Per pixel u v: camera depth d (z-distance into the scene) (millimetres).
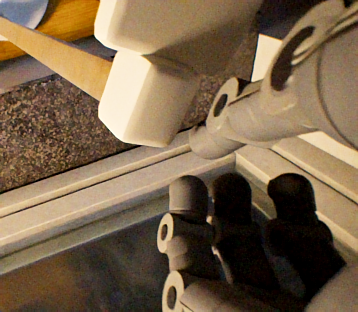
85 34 560
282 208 130
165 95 110
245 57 481
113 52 528
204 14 107
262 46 471
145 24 102
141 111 111
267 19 503
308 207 127
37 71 525
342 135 51
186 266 109
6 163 460
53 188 473
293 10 508
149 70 105
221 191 136
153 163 497
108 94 124
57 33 545
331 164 413
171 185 134
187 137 508
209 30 110
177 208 127
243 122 94
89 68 152
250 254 121
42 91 416
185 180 129
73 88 426
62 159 484
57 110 437
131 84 110
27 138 447
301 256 119
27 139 448
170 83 108
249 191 136
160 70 105
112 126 120
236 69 488
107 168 486
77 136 469
